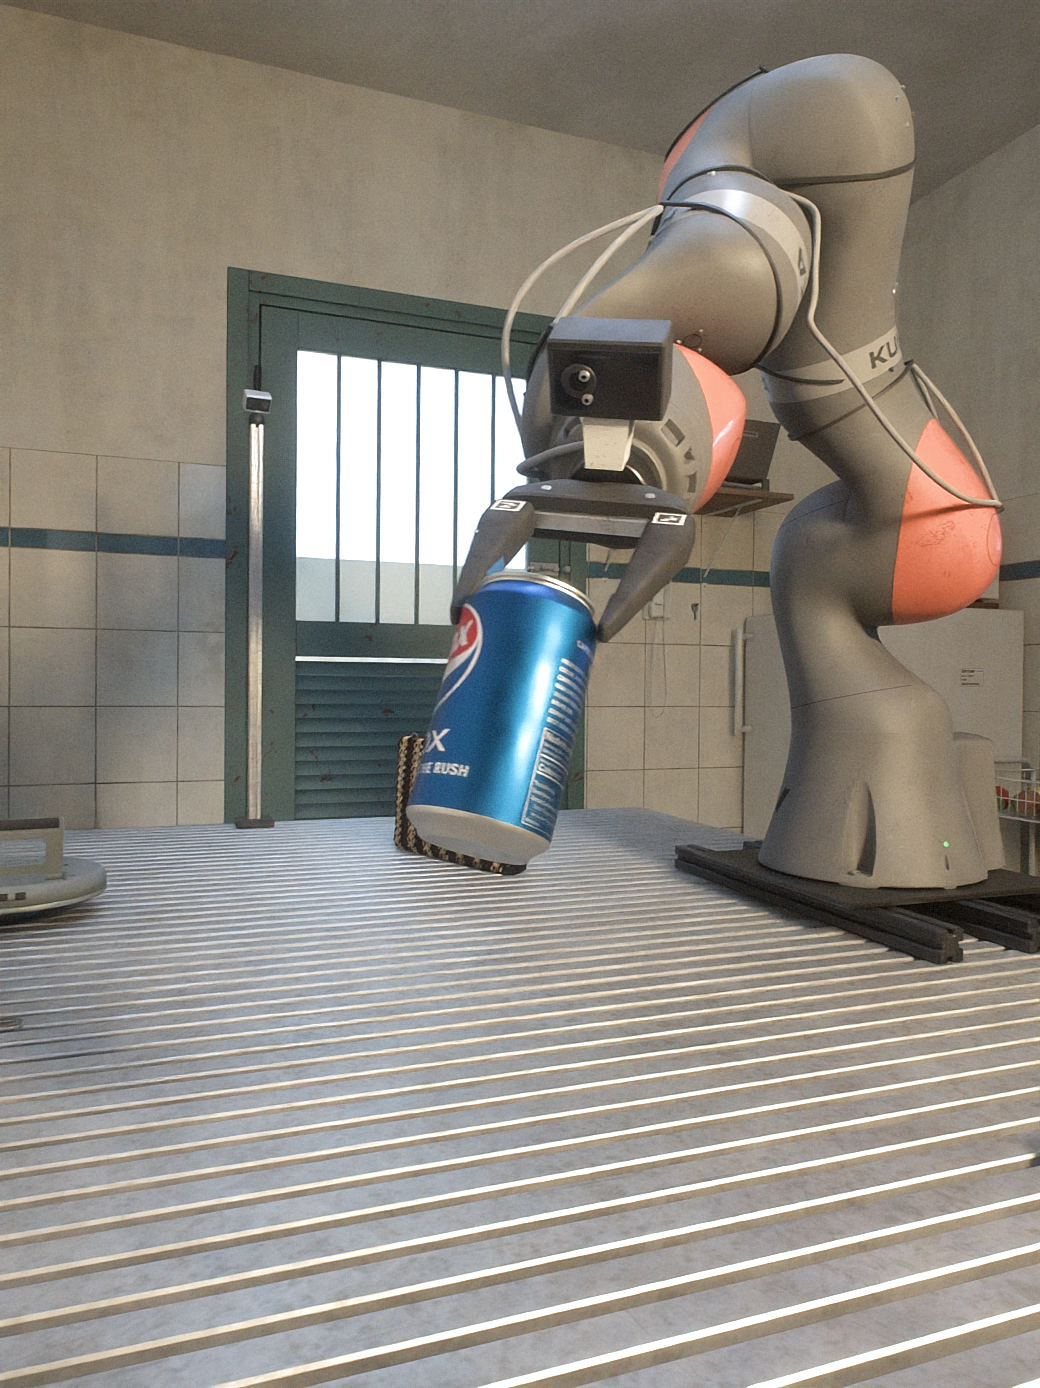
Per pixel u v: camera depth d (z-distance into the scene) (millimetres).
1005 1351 347
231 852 1339
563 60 2563
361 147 2688
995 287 2977
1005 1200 449
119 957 828
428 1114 540
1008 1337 366
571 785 2931
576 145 2919
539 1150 497
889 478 956
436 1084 574
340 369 2679
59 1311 365
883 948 880
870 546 993
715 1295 377
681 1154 492
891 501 964
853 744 1007
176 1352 349
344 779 2715
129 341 2483
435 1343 351
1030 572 2848
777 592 1092
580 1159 484
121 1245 406
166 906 1016
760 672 3034
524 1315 365
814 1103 557
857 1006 719
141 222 2489
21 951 843
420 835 405
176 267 2521
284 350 2622
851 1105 549
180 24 2437
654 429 590
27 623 2405
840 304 893
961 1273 398
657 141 2941
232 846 1388
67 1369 337
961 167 3072
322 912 996
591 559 2951
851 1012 716
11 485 2389
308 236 2640
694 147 869
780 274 739
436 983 765
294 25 2436
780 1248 409
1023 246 2881
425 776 398
